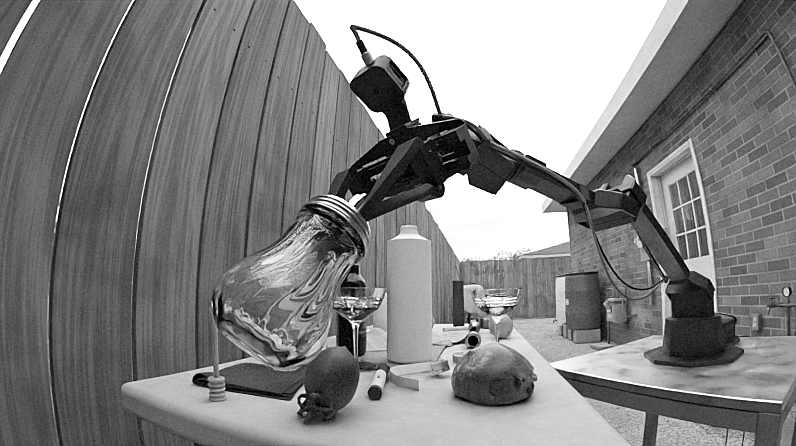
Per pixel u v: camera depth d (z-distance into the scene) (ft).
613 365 1.820
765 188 4.709
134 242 1.355
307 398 0.939
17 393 0.612
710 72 5.966
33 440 0.612
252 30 2.305
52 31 0.756
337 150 4.146
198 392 1.022
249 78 2.339
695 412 1.042
